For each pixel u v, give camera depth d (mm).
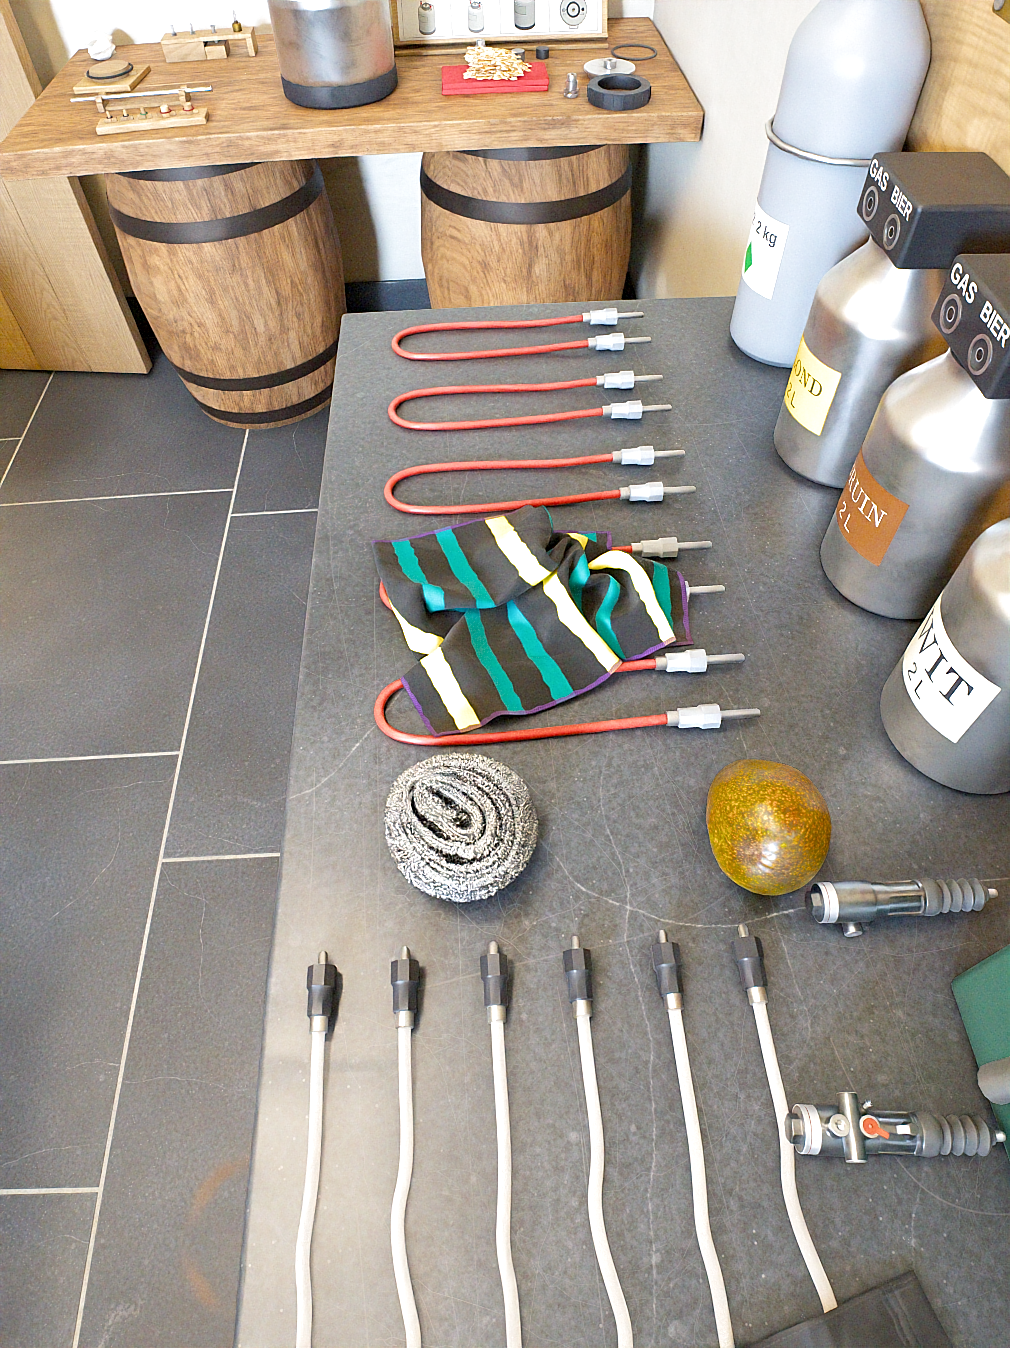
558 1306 375
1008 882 492
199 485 1914
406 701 580
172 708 1542
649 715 569
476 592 610
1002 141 546
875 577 589
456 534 674
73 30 1692
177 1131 1120
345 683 590
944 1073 430
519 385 785
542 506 638
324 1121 424
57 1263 1026
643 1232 392
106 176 1605
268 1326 371
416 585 595
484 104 1437
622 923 484
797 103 632
